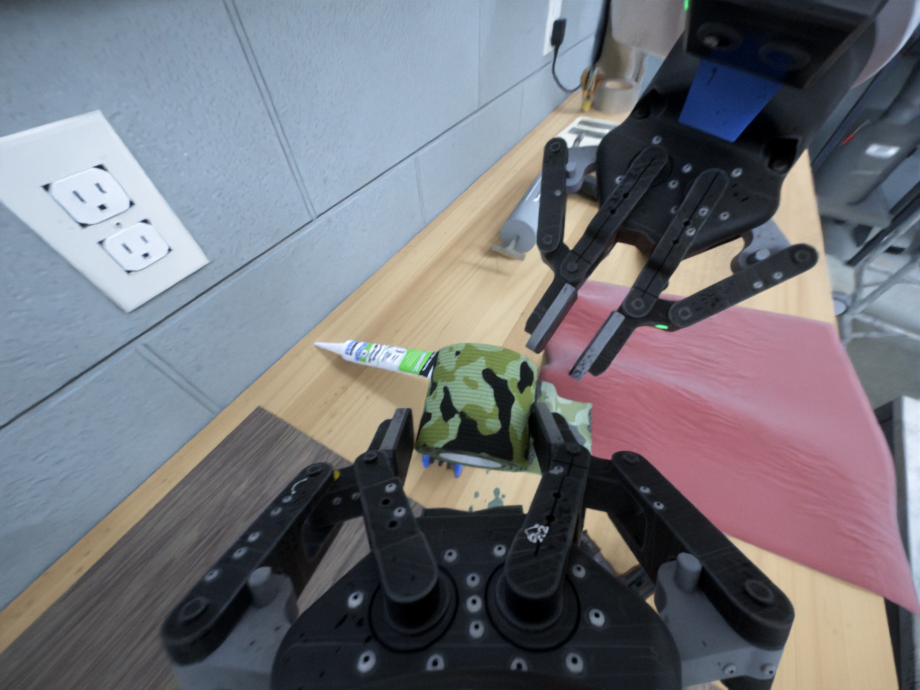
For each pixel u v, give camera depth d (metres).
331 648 0.069
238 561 0.088
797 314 0.452
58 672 0.241
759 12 0.086
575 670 0.064
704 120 0.132
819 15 0.079
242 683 0.074
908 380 1.437
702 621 0.077
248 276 0.345
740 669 0.074
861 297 1.752
